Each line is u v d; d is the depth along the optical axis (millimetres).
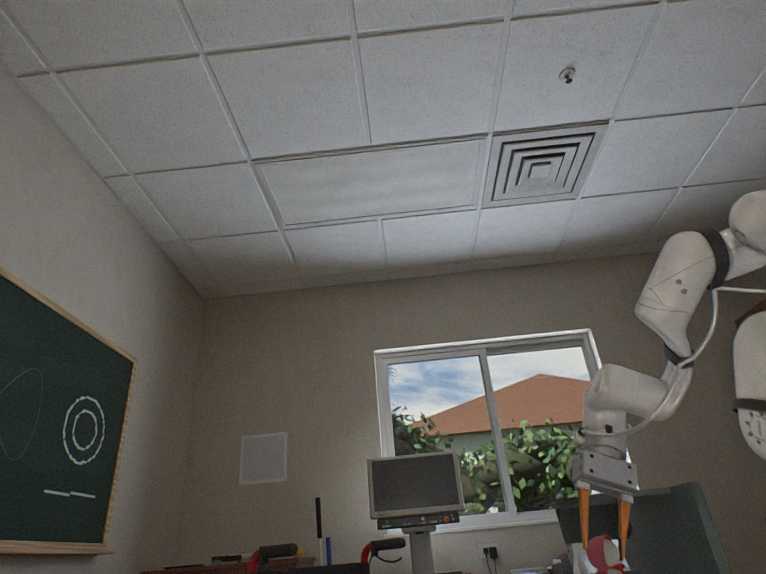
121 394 2514
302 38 1960
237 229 3003
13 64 1948
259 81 2107
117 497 2411
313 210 2896
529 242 3401
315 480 3071
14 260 1915
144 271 2897
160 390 2939
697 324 3381
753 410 663
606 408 909
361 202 2867
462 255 3478
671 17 2002
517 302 3552
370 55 2041
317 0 1825
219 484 3099
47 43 1885
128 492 2507
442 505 2557
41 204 2096
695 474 2941
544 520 2862
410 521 2521
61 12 1787
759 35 2109
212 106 2200
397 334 3498
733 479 2914
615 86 2285
